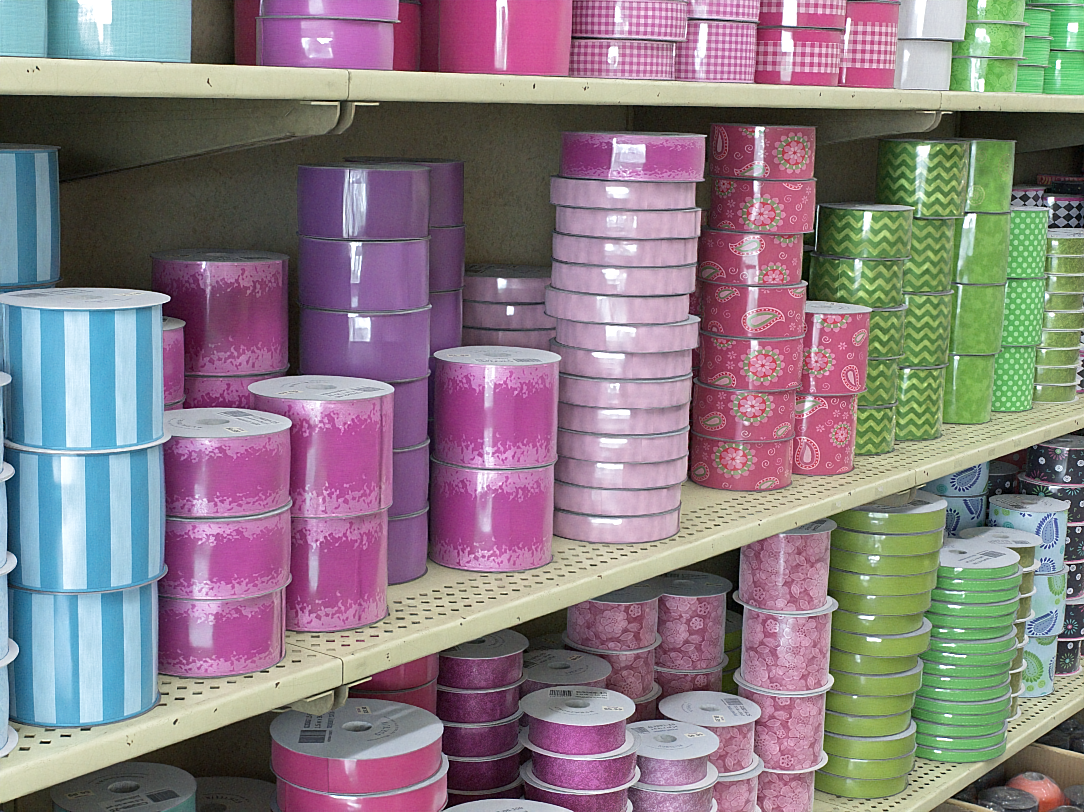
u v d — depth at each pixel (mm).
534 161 2379
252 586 1447
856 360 2275
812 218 2161
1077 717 3242
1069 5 2669
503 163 2329
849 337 2262
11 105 1671
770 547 2283
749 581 2310
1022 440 2620
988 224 2630
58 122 1631
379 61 1485
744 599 2324
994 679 2655
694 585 2402
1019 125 3305
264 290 1641
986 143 2607
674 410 1920
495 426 1766
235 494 1430
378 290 1679
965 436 2588
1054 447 3005
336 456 1547
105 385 1292
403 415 1714
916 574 2447
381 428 1575
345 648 1539
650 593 2295
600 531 1916
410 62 1723
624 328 1871
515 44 1663
